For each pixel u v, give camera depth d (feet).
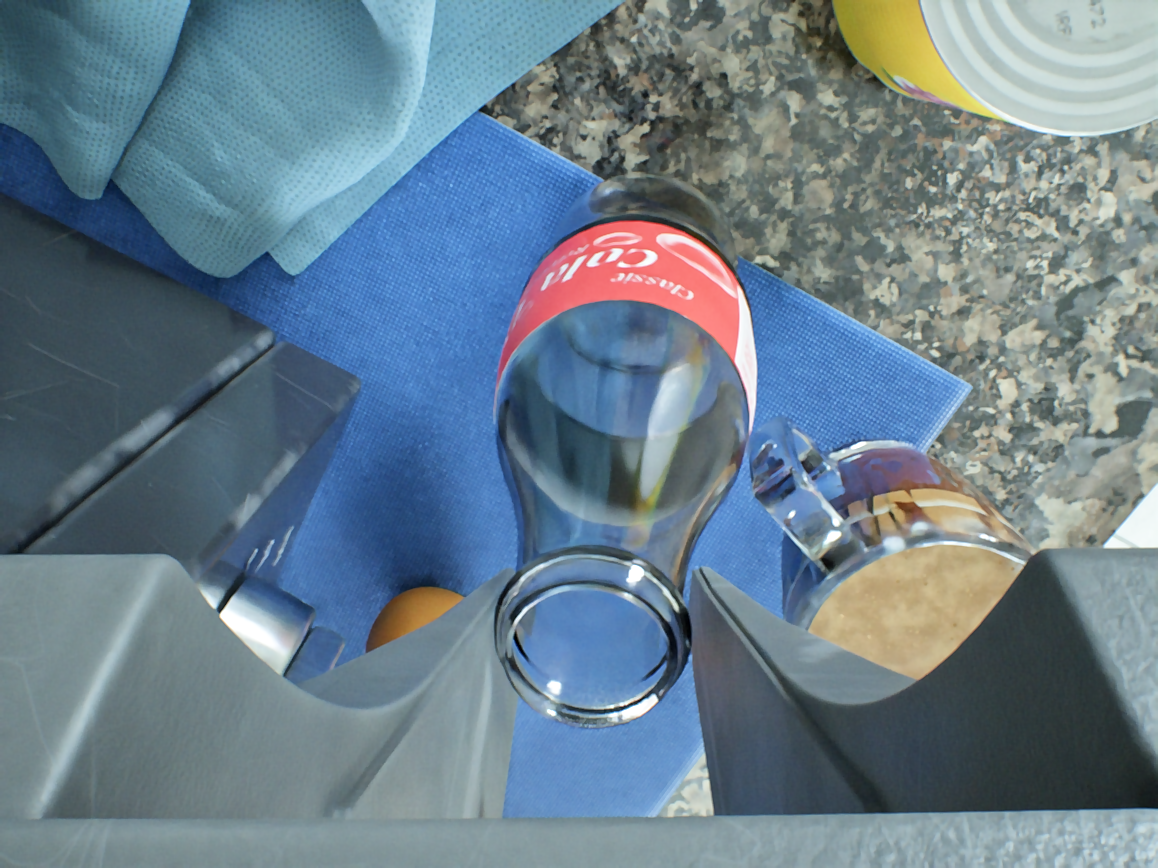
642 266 0.608
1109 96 0.623
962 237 0.988
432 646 0.327
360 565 1.181
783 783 0.279
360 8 0.900
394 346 1.063
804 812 0.254
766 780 0.304
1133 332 1.019
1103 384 1.044
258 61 0.894
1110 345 1.026
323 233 1.011
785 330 1.027
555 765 1.291
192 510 0.698
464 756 0.330
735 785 0.366
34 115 0.971
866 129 0.950
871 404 1.056
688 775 1.297
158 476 0.711
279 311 1.053
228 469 0.761
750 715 0.327
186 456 0.748
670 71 0.938
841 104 0.942
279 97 0.890
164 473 0.717
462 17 0.922
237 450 0.789
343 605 1.206
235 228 0.956
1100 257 0.989
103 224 1.024
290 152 0.889
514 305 1.036
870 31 0.785
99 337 0.821
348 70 0.887
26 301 0.811
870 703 0.204
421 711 0.263
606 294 0.568
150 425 0.757
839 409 1.061
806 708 0.260
